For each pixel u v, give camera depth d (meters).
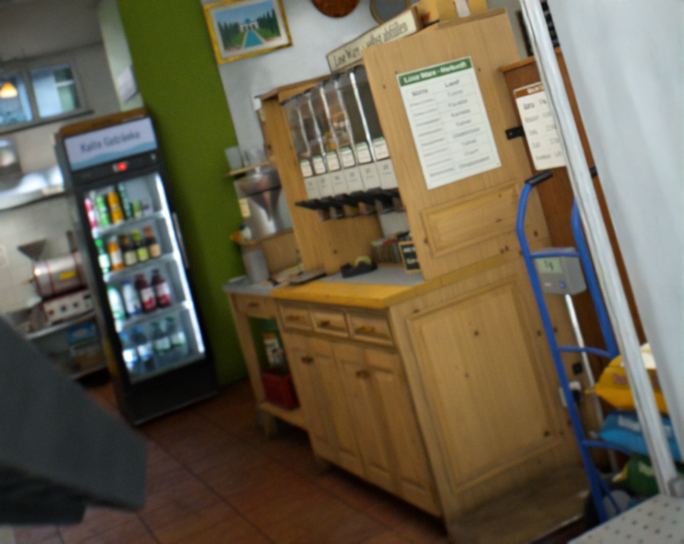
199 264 8.046
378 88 3.989
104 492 0.272
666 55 1.291
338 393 4.544
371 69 3.992
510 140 4.185
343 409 4.534
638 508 1.375
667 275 1.355
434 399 3.845
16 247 10.162
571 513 3.526
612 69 1.372
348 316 4.250
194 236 8.071
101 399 8.938
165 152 8.100
